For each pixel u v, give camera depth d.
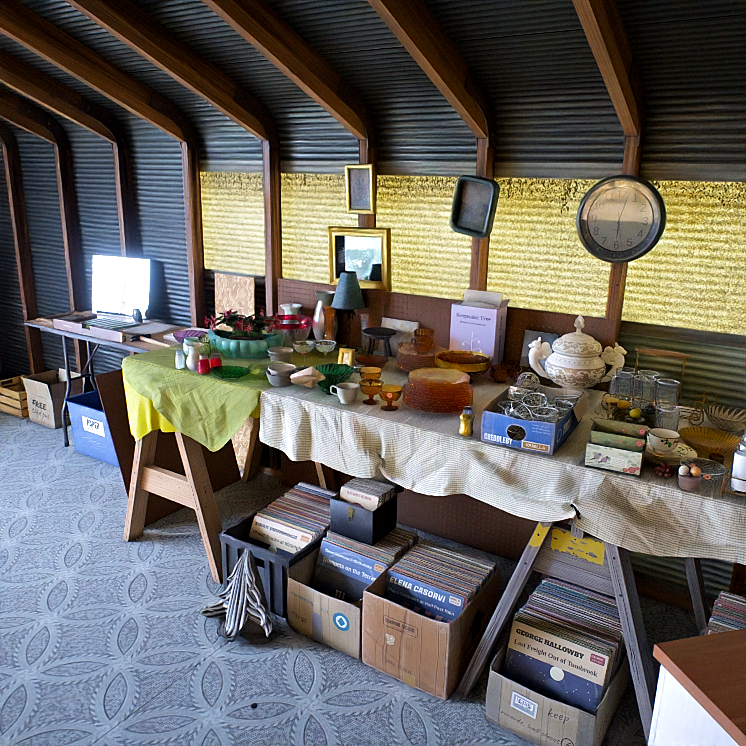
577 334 2.653
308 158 3.518
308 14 2.530
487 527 3.239
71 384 4.745
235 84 3.259
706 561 2.860
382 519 2.728
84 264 4.749
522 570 2.121
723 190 2.522
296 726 2.218
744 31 2.074
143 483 3.169
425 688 2.368
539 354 2.710
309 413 2.594
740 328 2.597
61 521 3.481
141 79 3.490
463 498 3.277
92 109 3.971
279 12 2.561
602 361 2.642
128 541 3.301
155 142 4.088
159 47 2.873
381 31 2.536
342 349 2.987
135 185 4.281
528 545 2.090
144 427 2.997
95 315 4.300
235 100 3.267
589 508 1.936
